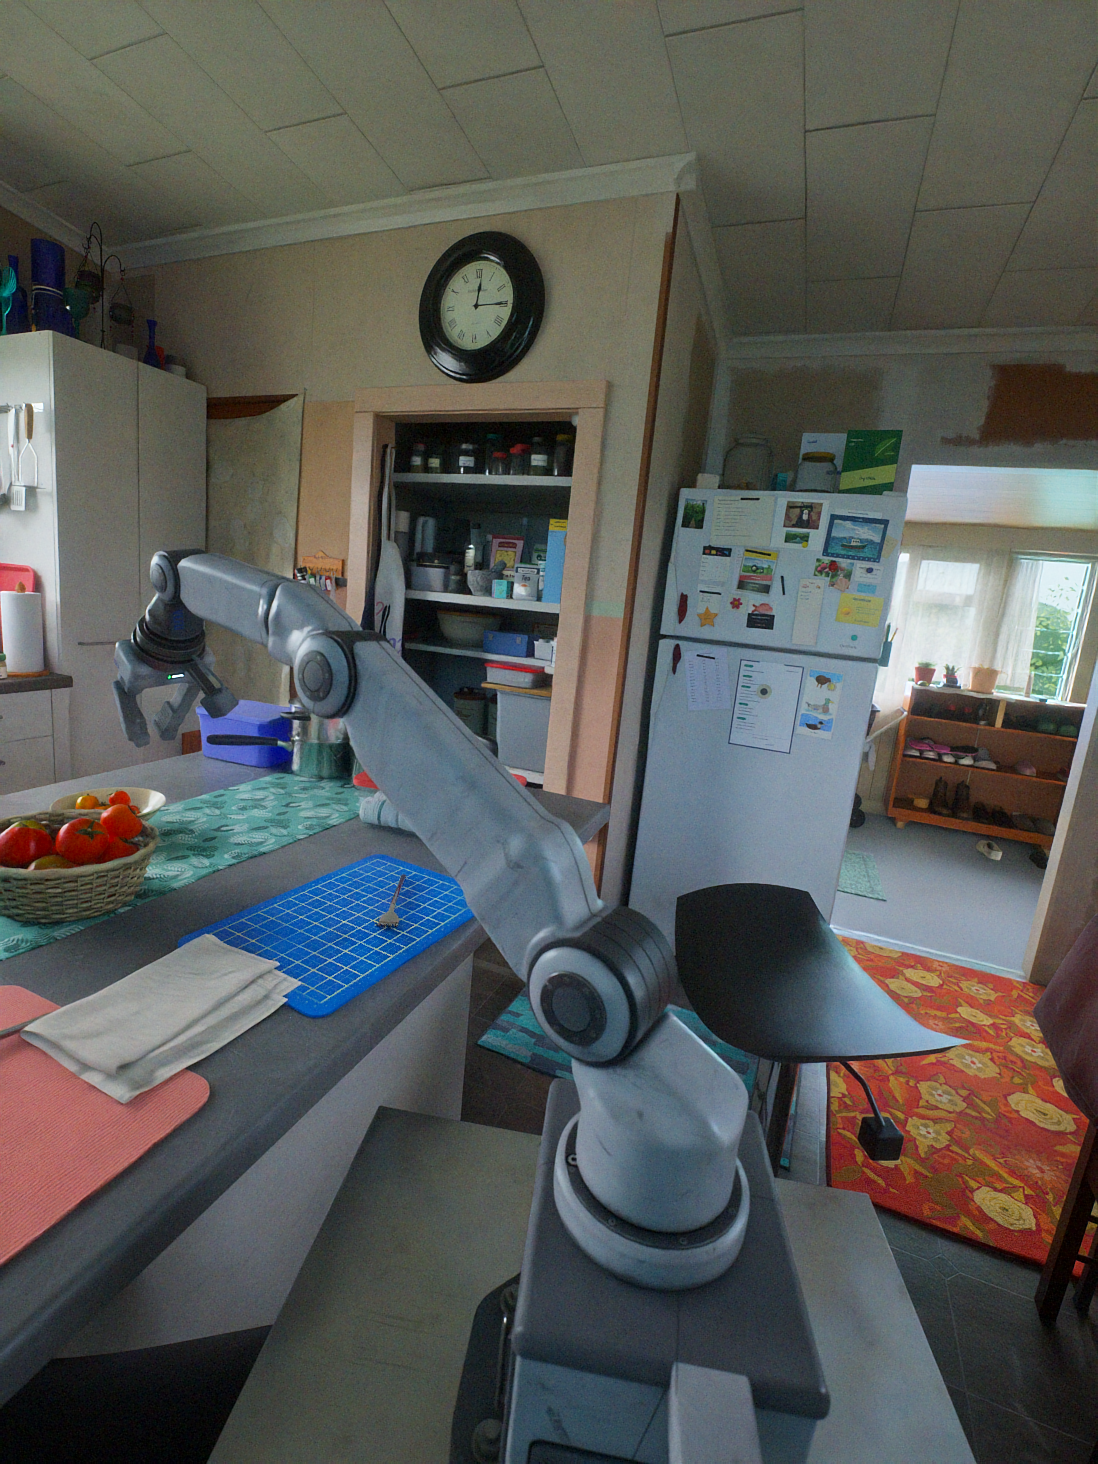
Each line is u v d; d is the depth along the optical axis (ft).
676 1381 1.092
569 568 7.005
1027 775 13.962
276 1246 3.557
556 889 1.384
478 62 5.249
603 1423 1.160
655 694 7.879
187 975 2.352
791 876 7.680
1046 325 7.642
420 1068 4.841
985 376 8.115
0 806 3.766
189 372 8.702
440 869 3.492
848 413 8.750
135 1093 1.814
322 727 4.712
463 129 5.975
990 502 12.705
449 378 7.292
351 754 4.654
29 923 2.623
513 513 10.007
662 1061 1.317
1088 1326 4.386
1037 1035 7.602
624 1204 1.270
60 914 2.616
